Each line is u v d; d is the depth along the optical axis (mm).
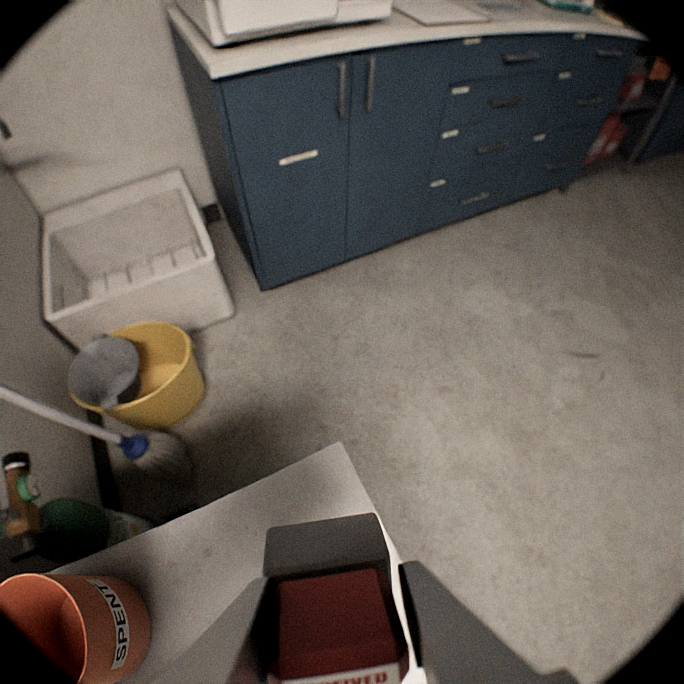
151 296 1217
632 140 1966
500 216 1827
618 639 907
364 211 1347
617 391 1333
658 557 1024
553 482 1164
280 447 1222
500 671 74
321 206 1238
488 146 1362
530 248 1714
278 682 103
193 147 1456
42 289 1171
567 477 1171
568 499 1134
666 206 1939
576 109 1400
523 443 1233
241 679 90
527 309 1527
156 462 1004
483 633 89
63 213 1356
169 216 1497
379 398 1315
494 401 1313
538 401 1313
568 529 1087
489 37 990
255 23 725
